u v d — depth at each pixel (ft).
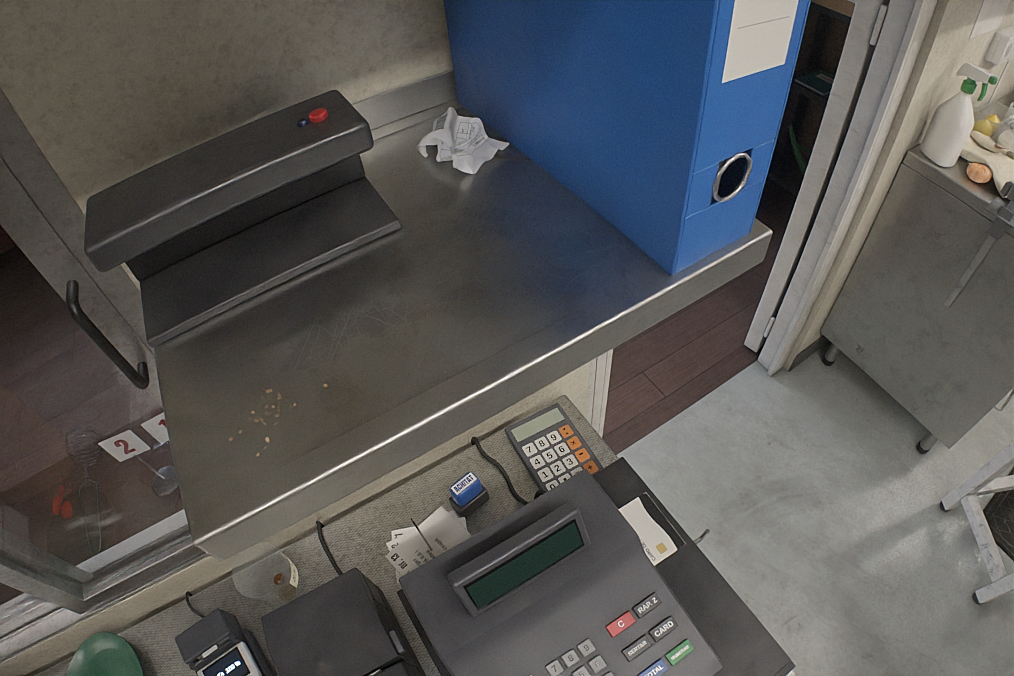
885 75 3.324
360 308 1.101
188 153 1.063
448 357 1.008
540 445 2.801
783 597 4.523
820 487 5.153
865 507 4.958
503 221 1.239
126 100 1.128
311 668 1.833
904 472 5.134
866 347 5.242
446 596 1.824
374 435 0.915
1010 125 3.849
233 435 0.929
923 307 4.419
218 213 1.007
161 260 1.178
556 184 1.316
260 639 2.276
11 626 2.166
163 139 1.244
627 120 0.979
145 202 0.959
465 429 1.009
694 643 1.784
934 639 4.063
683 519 5.103
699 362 6.243
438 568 1.890
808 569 4.654
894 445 5.342
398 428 0.921
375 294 1.123
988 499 4.806
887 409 5.626
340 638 1.902
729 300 6.803
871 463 5.247
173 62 1.138
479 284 1.119
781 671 1.793
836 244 4.538
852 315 5.242
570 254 1.157
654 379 6.144
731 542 4.909
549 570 1.844
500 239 1.201
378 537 2.585
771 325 5.715
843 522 4.893
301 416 0.947
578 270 1.125
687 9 0.722
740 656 1.844
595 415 3.987
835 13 5.607
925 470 5.115
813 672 4.073
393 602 2.380
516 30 1.143
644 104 0.916
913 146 3.972
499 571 1.739
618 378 6.188
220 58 1.197
